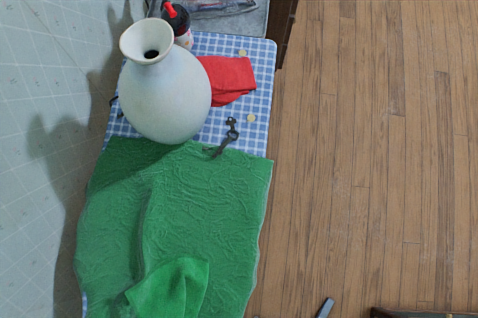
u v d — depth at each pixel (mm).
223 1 833
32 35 572
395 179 1657
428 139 1706
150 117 580
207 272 703
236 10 865
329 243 1584
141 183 739
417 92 1766
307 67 1788
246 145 771
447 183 1654
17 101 561
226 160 760
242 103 794
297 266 1560
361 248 1580
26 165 612
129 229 724
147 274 680
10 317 591
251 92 800
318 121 1720
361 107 1740
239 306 685
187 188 746
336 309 1516
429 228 1602
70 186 799
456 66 1809
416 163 1676
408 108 1744
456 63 1814
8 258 578
